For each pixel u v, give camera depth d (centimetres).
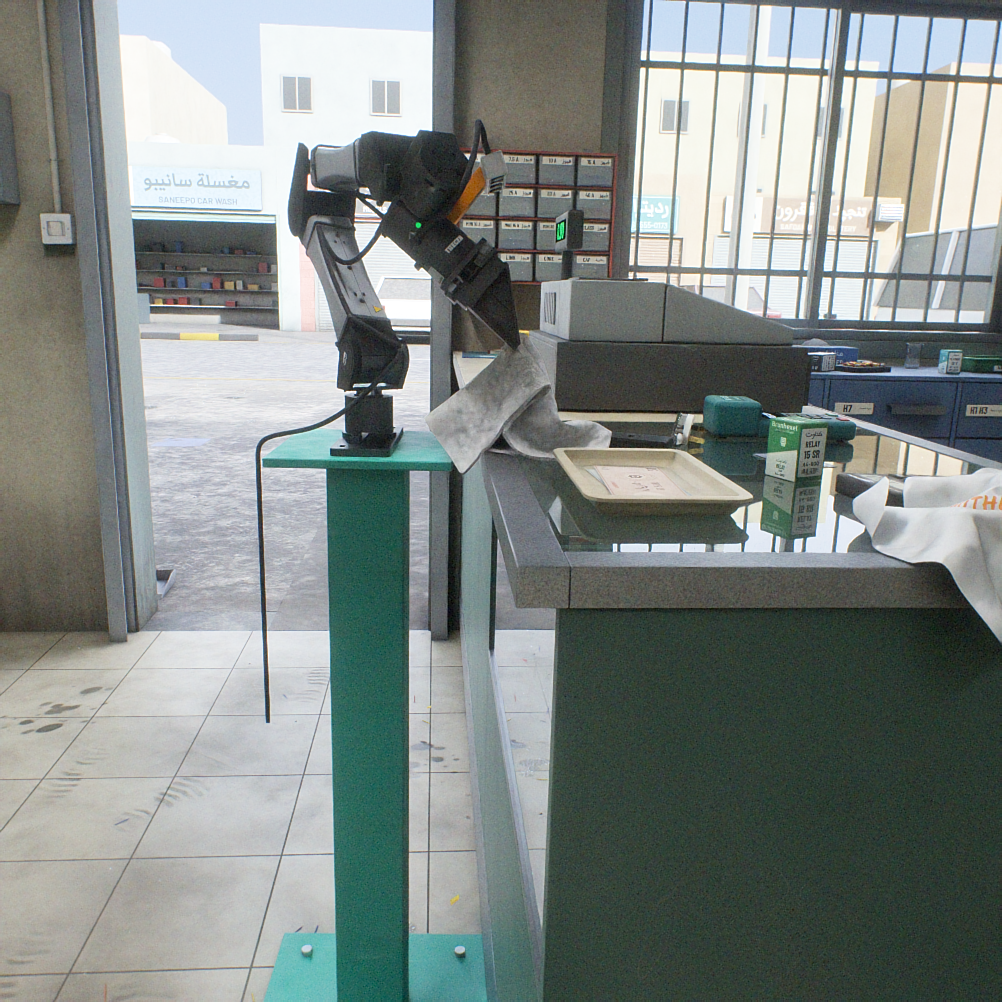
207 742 217.9
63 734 220.0
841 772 65.5
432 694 247.0
